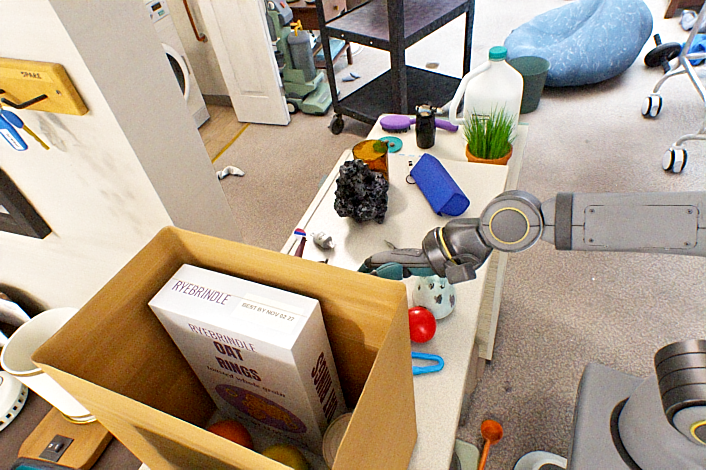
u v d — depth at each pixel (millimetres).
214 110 3494
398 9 2188
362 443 405
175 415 653
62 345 473
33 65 499
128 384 562
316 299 539
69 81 508
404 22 2494
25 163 665
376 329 529
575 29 3143
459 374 729
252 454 360
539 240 2138
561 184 2399
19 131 615
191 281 557
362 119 2806
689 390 573
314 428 598
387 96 2922
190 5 3057
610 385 782
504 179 1059
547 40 3273
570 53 2853
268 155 2958
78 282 895
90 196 666
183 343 584
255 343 495
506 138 1169
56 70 494
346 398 695
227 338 517
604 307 1844
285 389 550
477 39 3811
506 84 1185
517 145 1315
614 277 1941
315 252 964
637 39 2860
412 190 1073
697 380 574
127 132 548
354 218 1009
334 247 968
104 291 504
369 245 959
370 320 522
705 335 1719
